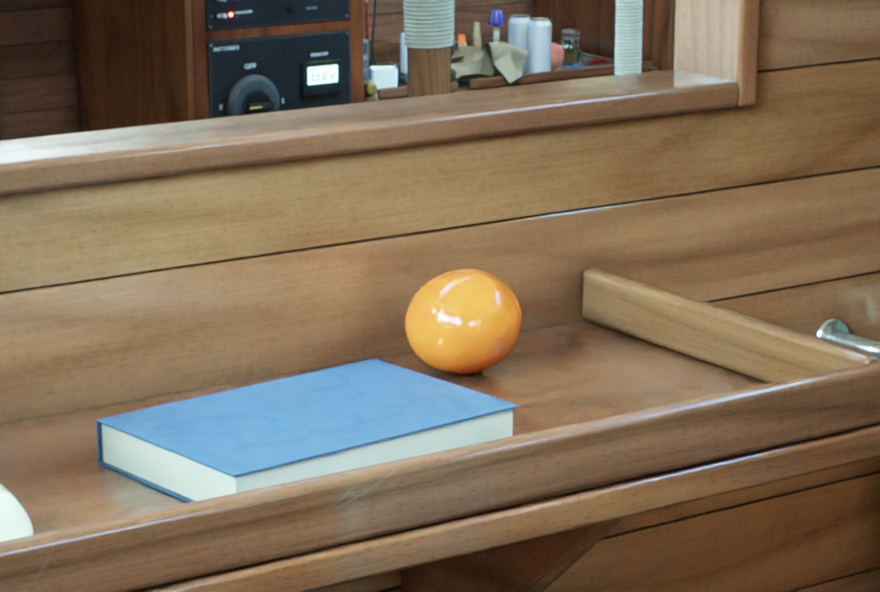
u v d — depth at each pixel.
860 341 1.933
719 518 1.947
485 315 1.620
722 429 1.471
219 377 1.637
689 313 1.695
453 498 1.363
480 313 1.619
